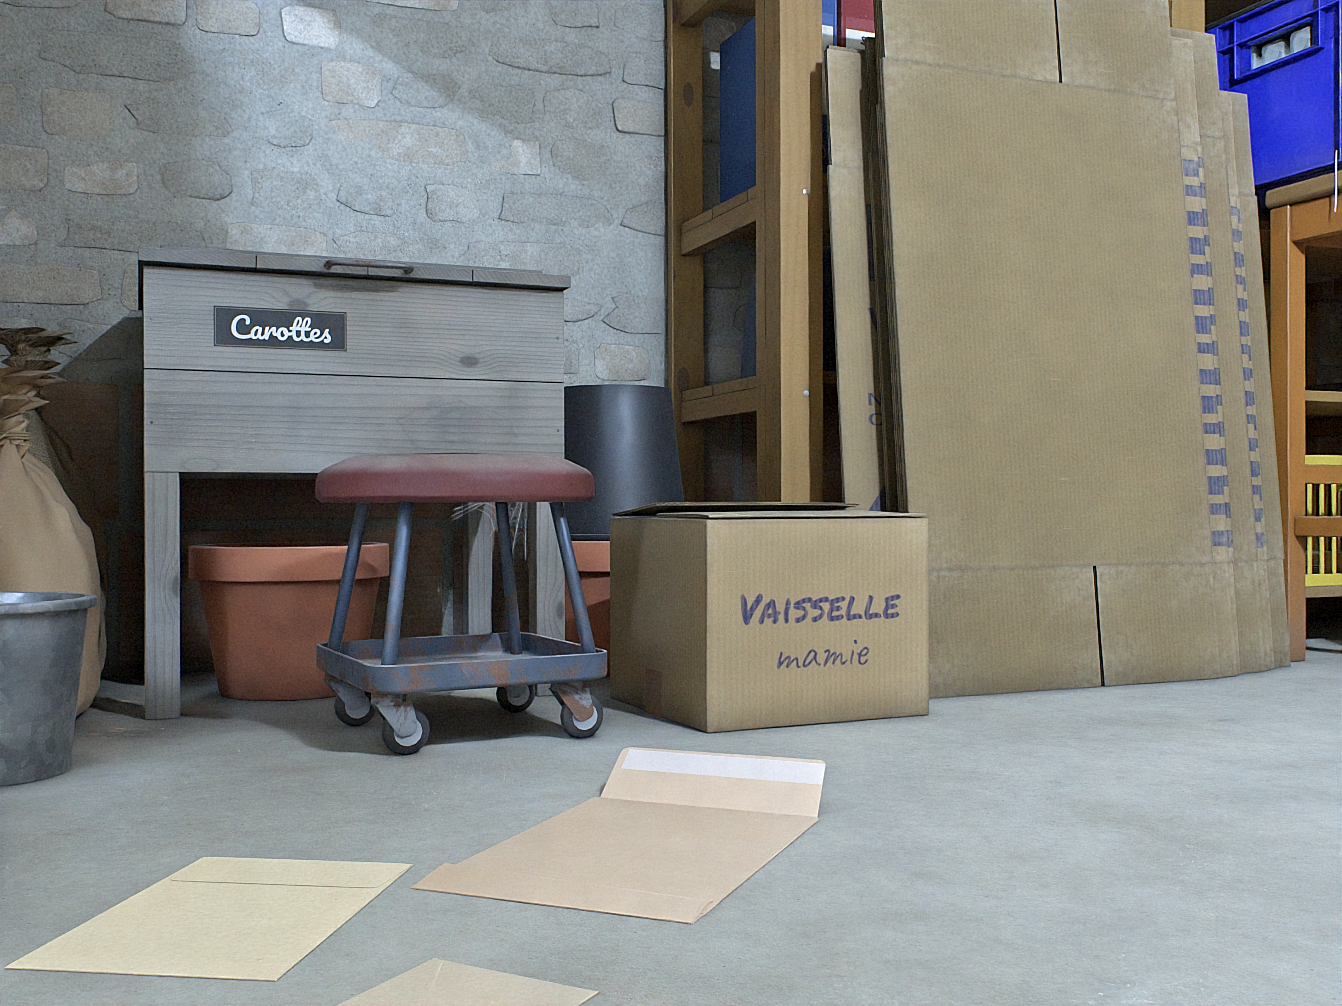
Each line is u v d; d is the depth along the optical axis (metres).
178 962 0.736
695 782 1.135
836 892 0.868
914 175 1.803
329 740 1.436
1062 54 1.923
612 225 2.288
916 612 1.585
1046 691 1.795
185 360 1.590
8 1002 0.680
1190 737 1.439
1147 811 1.094
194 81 2.026
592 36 2.274
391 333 1.684
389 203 2.140
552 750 1.374
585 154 2.267
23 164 1.934
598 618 1.945
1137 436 1.905
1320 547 2.337
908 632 1.580
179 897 0.858
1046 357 1.857
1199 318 1.985
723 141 2.284
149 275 1.575
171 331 1.584
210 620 1.748
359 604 1.773
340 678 1.421
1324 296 2.792
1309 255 2.501
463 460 1.352
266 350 1.626
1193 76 2.042
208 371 1.600
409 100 2.152
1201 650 1.909
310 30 2.090
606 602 1.939
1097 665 1.837
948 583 1.758
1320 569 2.337
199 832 1.033
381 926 0.801
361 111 2.124
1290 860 0.943
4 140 1.930
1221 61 2.245
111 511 1.984
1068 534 1.841
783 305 1.892
